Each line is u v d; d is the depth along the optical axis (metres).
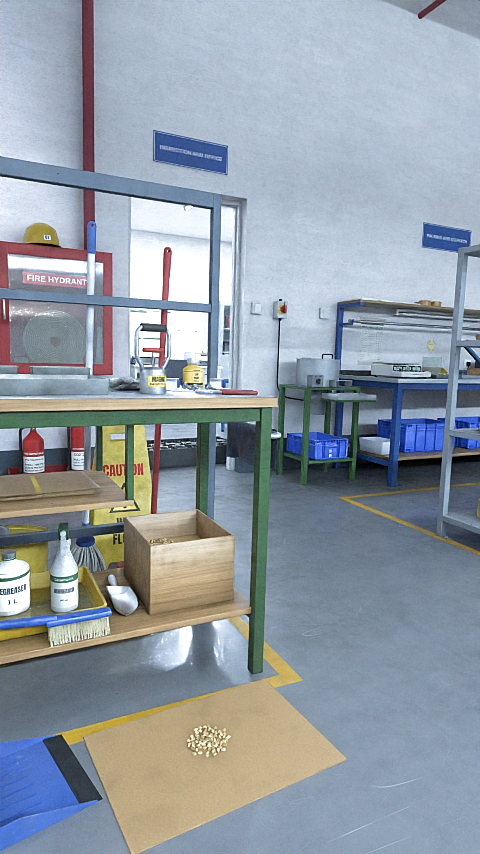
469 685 1.580
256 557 1.553
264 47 3.989
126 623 1.476
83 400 1.274
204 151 3.890
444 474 2.872
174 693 1.502
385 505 3.517
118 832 1.061
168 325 8.774
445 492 2.880
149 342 8.448
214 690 1.520
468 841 1.064
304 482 4.004
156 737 1.322
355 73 4.350
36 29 3.336
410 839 1.065
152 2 3.610
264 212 4.159
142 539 1.570
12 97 3.326
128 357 3.972
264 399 1.486
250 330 4.235
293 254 4.315
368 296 4.687
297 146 4.209
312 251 4.387
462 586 2.278
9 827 1.020
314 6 4.121
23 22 3.301
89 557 2.026
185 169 3.850
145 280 8.518
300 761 1.257
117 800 1.132
